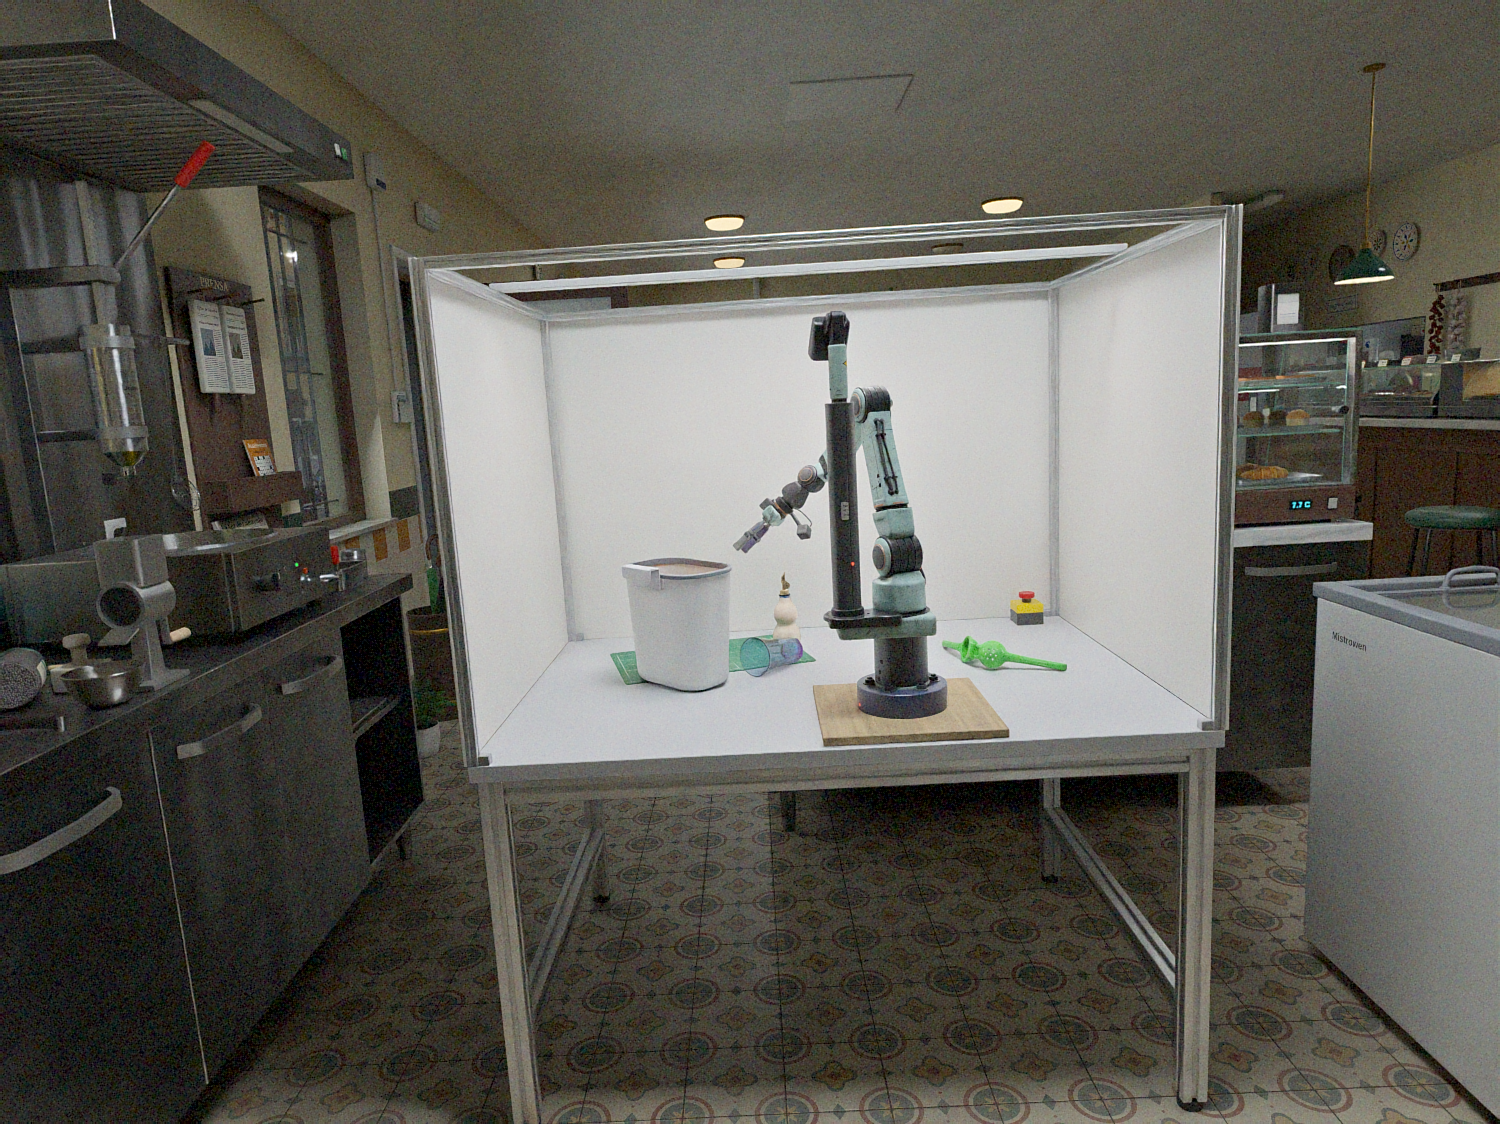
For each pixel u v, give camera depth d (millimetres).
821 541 2548
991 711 1761
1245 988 2132
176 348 2886
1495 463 4271
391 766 3027
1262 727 2915
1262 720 2911
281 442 3502
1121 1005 2099
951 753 1662
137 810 1630
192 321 2875
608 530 2554
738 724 1826
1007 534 2535
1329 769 2107
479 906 2695
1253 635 2868
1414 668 1814
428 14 3696
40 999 1393
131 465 2206
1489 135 6658
